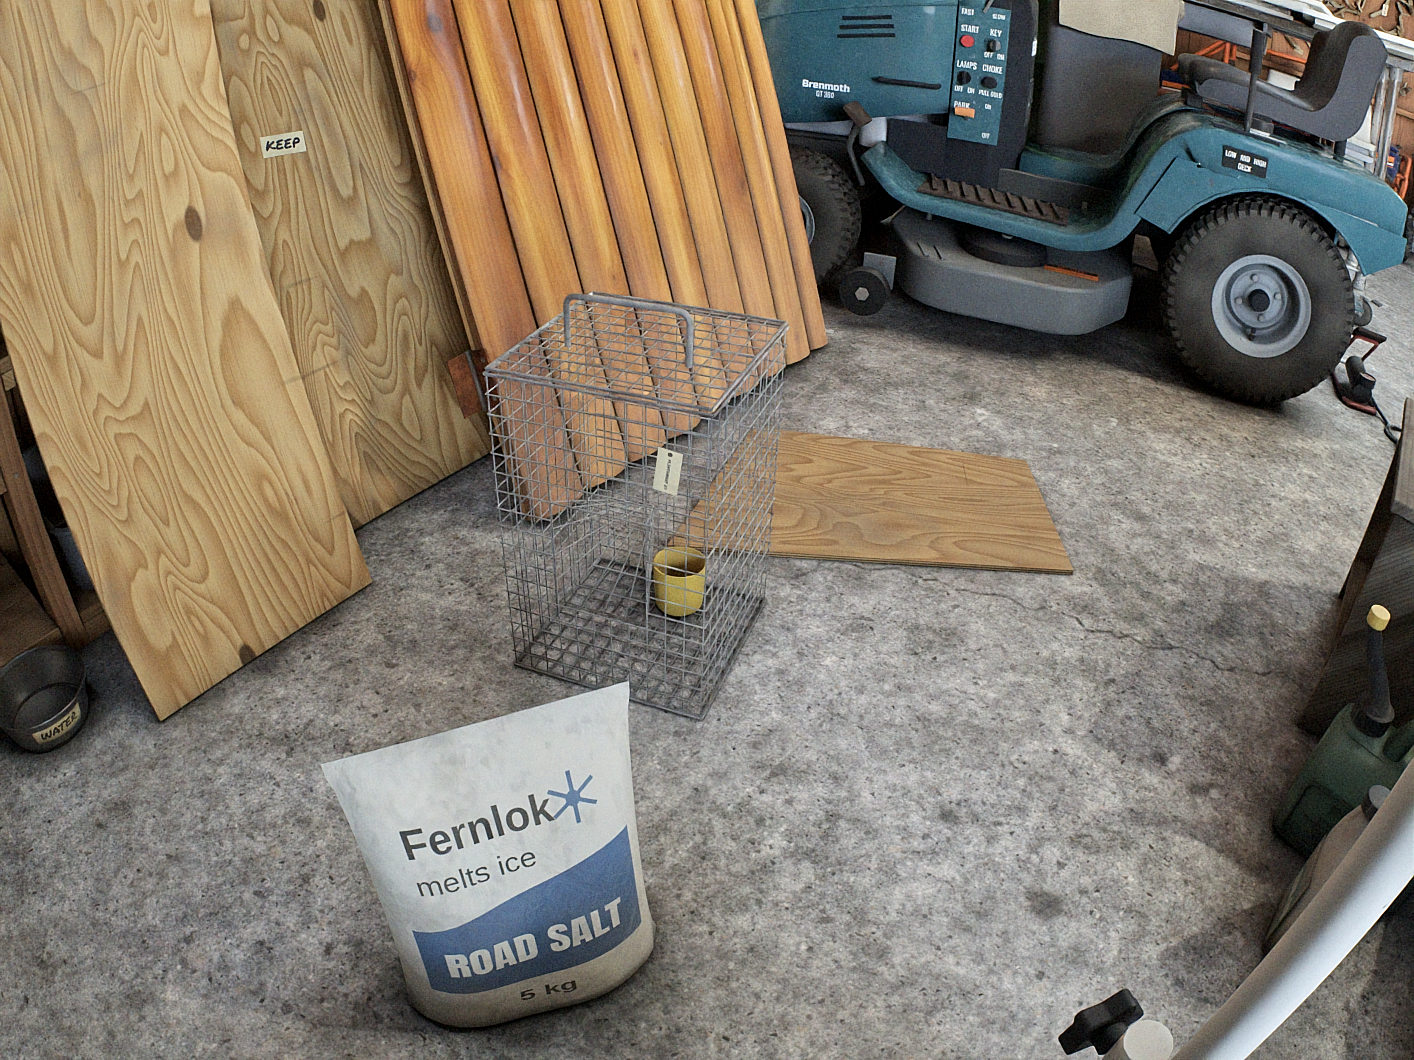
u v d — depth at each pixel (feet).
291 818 3.219
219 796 3.266
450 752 2.295
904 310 7.560
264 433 3.826
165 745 3.450
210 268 3.486
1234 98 5.874
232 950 2.718
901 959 2.851
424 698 3.783
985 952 2.862
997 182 7.289
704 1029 2.641
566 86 4.545
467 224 4.197
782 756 3.594
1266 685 3.918
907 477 5.282
